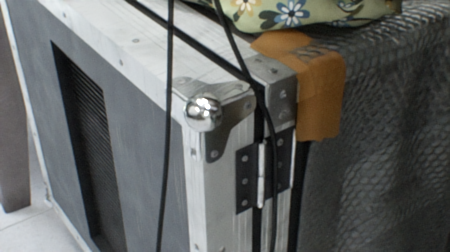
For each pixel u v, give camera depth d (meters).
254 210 0.556
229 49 0.528
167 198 0.572
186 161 0.500
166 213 0.589
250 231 0.559
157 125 0.529
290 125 0.518
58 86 0.756
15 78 1.059
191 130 0.467
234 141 0.485
